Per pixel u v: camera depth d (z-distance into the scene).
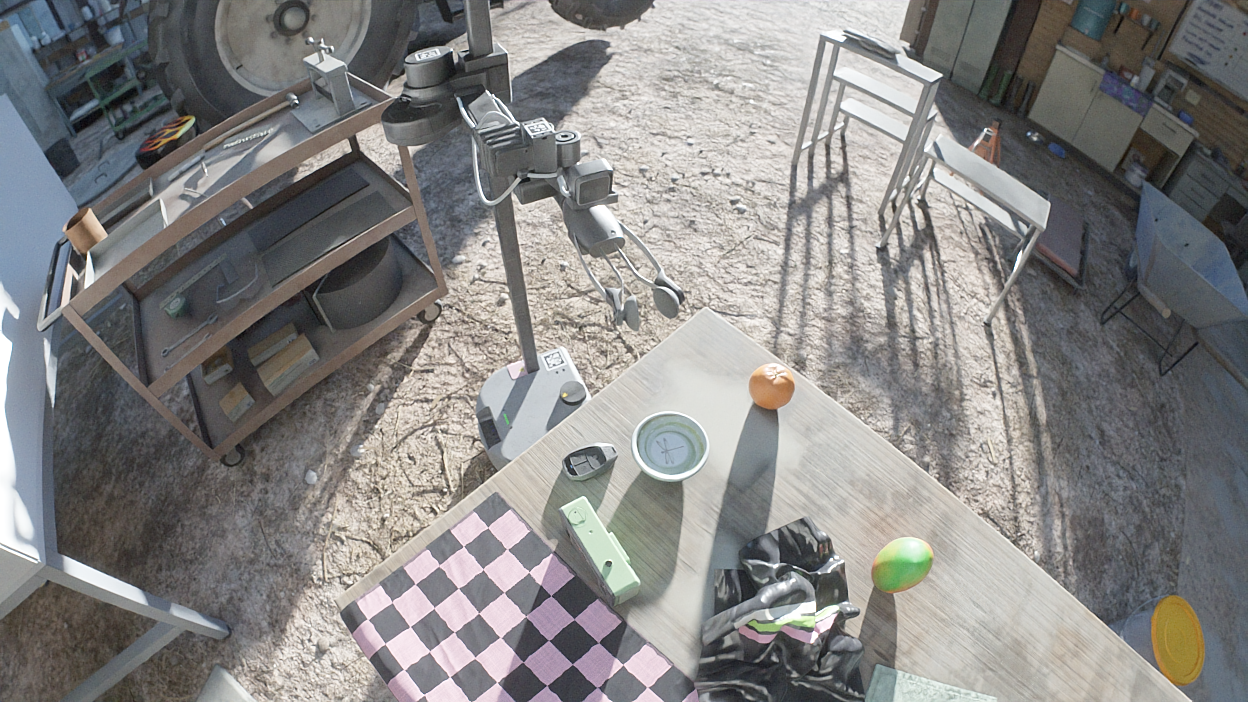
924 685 0.439
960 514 0.579
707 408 0.686
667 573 0.550
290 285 1.187
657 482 0.621
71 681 0.793
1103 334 1.826
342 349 1.524
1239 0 1.499
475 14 0.677
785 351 1.716
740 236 2.085
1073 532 1.238
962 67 3.653
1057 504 1.310
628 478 0.624
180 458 1.365
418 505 1.353
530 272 1.928
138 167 2.871
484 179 2.328
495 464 1.370
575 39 3.676
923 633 0.484
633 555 0.563
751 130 2.684
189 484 1.310
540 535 0.576
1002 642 0.460
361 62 2.381
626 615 0.519
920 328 1.800
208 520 1.243
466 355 1.684
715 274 1.938
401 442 1.475
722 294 1.874
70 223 0.789
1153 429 1.470
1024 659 0.439
